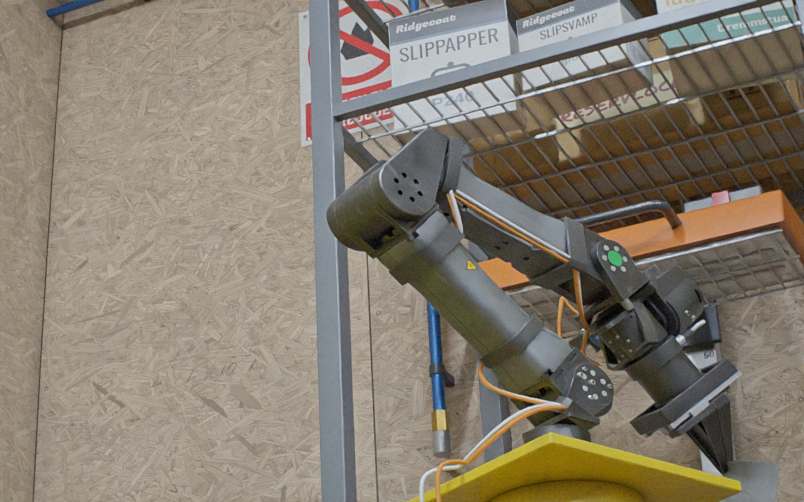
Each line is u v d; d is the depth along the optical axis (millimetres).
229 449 2854
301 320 2914
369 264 2910
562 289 1906
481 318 1777
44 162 3287
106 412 2990
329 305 2244
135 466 2914
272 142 3115
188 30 3328
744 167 2557
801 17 2155
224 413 2891
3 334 3024
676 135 2493
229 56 3253
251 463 2825
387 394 2781
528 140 2478
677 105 2500
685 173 2580
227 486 2823
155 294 3065
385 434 2749
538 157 2560
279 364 2891
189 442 2892
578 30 2386
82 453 2971
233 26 3285
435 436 2644
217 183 3123
